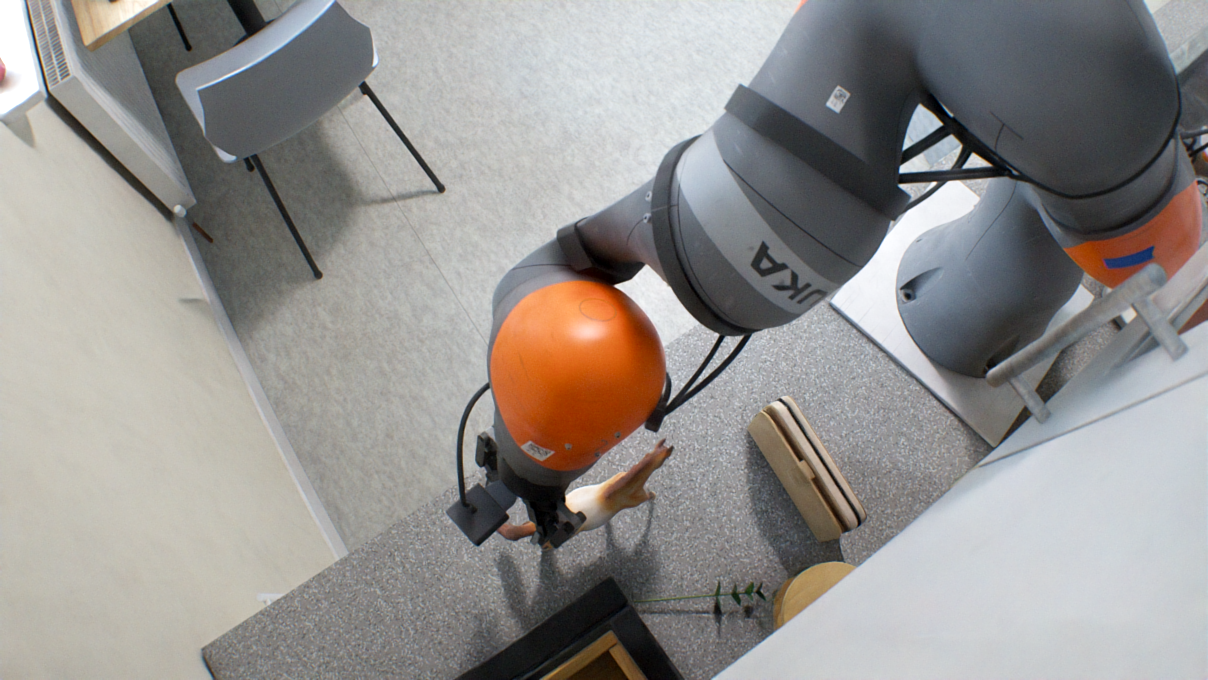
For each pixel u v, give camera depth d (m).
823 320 1.043
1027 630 0.178
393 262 2.059
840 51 0.413
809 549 0.937
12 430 0.756
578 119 2.221
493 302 0.609
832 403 1.003
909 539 0.400
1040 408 0.417
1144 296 0.299
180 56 2.321
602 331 0.514
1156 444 0.227
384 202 2.123
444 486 1.854
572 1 2.383
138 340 1.306
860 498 0.960
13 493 0.695
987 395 0.997
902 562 0.361
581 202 2.126
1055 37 0.327
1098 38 0.319
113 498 0.909
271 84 1.412
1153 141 0.347
